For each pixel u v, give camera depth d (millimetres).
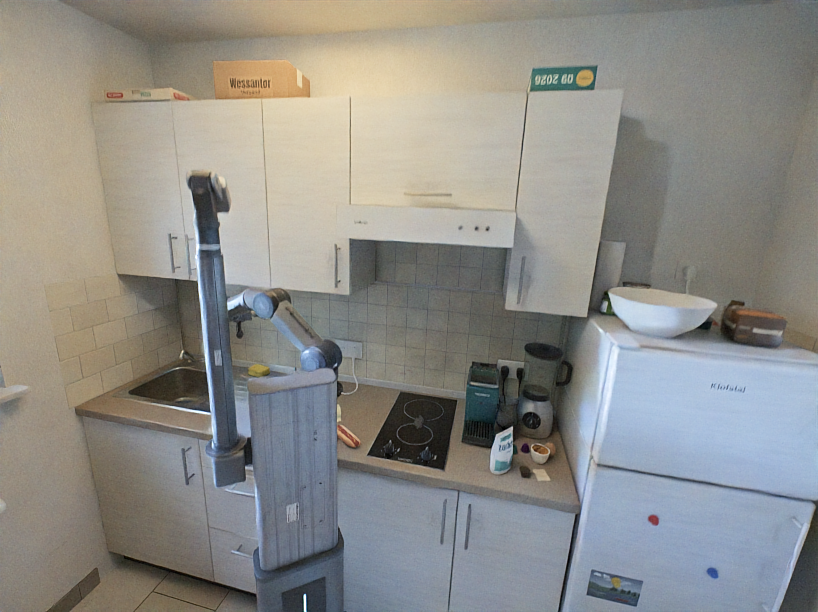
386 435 1479
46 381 1484
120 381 1790
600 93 1133
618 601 1177
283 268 1516
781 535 1017
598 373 1139
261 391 813
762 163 1347
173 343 2076
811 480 968
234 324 2022
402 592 1442
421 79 1539
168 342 2044
